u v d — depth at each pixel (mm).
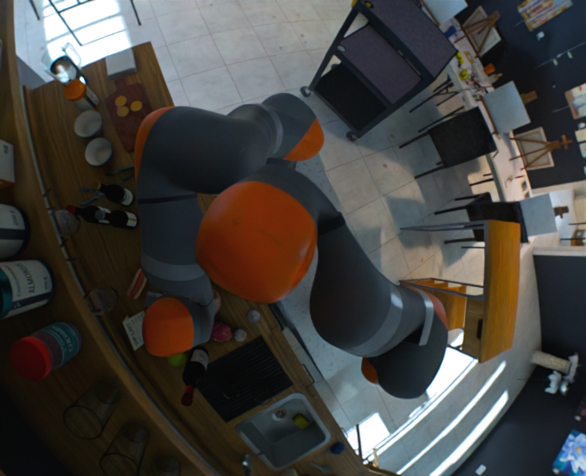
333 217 280
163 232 329
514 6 1814
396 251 2197
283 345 904
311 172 1073
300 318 1034
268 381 868
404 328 298
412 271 2258
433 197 2392
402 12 1048
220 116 299
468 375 2593
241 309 859
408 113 2342
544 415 2527
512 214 1542
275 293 189
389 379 361
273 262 177
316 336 1055
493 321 1273
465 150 1637
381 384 381
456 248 2494
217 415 804
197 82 1667
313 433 1012
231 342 842
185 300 476
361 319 262
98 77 692
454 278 2472
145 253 337
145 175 309
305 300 1044
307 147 606
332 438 958
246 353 853
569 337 2869
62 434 272
